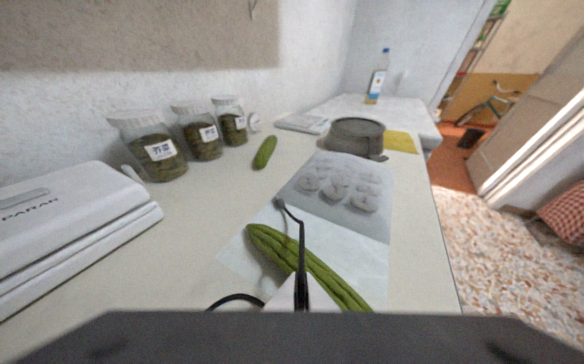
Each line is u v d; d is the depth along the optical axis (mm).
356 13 1229
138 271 187
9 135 222
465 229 1296
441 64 1166
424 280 184
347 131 398
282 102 759
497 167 1552
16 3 202
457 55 1103
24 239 142
